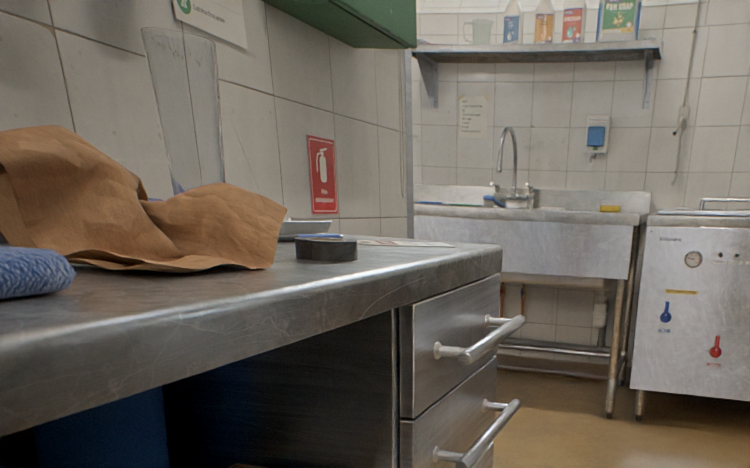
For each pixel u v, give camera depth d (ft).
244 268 1.897
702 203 9.039
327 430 2.526
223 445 2.661
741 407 10.757
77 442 2.292
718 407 10.701
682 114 10.568
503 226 9.426
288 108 4.000
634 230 10.979
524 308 12.086
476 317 3.100
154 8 3.057
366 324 2.370
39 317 1.115
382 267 2.127
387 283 2.094
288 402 2.537
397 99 5.383
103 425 2.302
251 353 1.466
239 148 3.613
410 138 5.668
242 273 1.791
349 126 4.687
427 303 2.465
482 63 11.228
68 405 1.065
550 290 11.879
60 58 2.669
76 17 2.722
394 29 4.202
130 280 1.552
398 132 5.449
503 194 11.312
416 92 11.619
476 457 2.707
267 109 3.815
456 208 9.536
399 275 2.177
